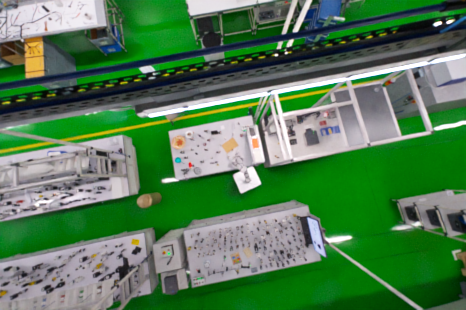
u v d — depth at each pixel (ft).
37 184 8.419
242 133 11.682
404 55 2.570
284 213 11.705
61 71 14.863
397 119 14.956
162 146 15.357
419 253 14.084
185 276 11.217
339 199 14.668
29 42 13.761
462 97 11.070
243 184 12.338
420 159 15.080
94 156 9.572
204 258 11.354
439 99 11.063
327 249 14.147
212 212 14.588
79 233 14.424
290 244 11.439
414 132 15.398
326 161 15.101
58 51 14.949
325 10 13.248
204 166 12.221
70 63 15.906
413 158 15.094
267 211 12.404
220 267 11.276
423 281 13.815
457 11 16.949
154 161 15.184
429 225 12.494
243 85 2.522
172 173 15.038
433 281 13.812
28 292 11.163
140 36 16.806
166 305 13.670
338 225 14.389
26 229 14.498
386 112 9.487
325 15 13.192
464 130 15.396
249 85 2.522
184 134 12.533
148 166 15.129
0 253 14.264
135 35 16.822
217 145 12.413
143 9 17.193
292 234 11.445
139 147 15.357
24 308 8.505
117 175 11.146
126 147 12.674
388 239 14.228
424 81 11.449
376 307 13.584
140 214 14.595
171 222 14.497
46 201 11.900
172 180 14.958
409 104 12.563
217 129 12.568
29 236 14.423
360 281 13.825
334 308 13.582
